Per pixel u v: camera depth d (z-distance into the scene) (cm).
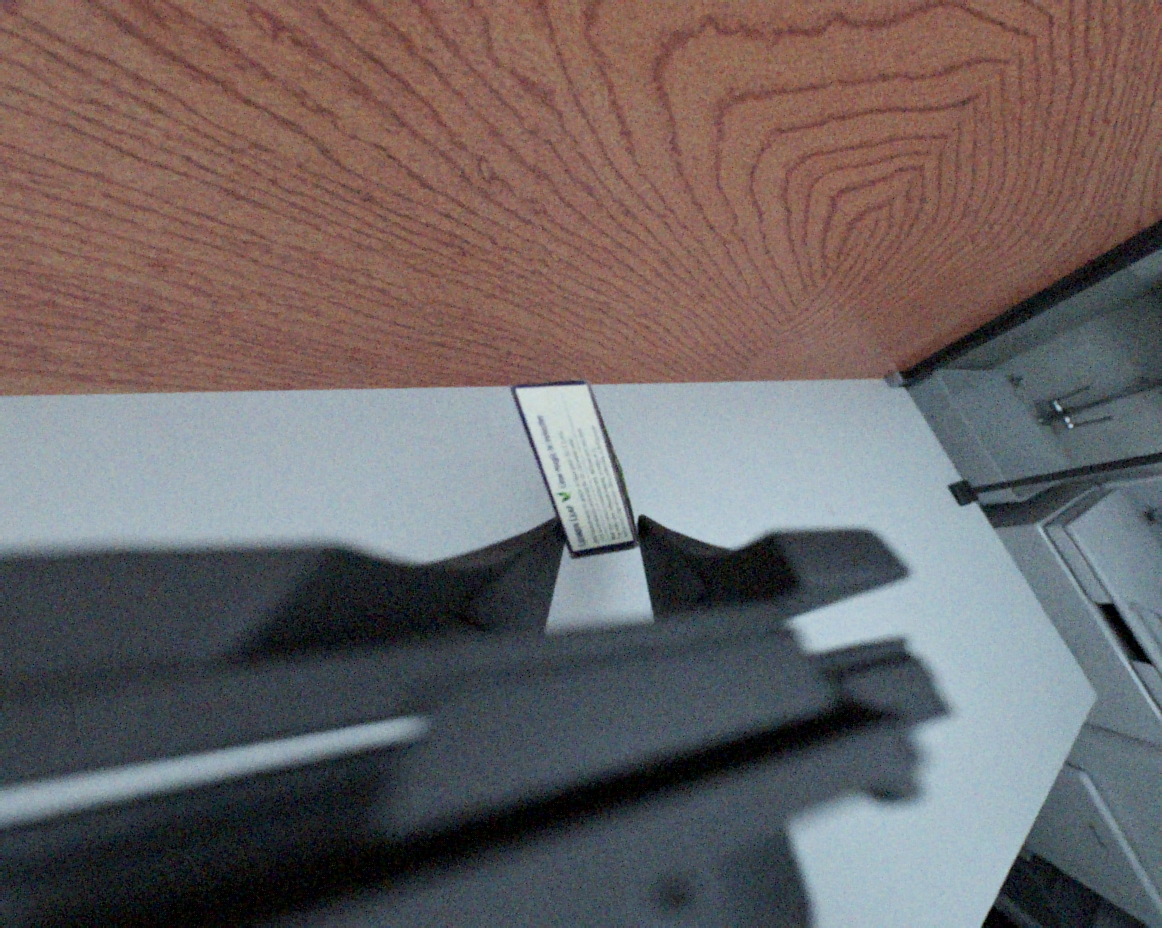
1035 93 17.1
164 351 17.8
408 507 23.7
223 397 21.5
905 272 29.4
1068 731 47.2
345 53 10.2
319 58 10.1
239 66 9.9
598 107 13.0
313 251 15.1
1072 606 66.0
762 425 42.0
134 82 9.7
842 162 17.9
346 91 10.9
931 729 36.9
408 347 22.2
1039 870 115.7
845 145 17.0
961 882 32.0
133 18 8.7
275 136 11.4
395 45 10.3
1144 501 83.8
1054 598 68.1
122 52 9.1
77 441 18.4
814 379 49.9
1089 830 72.7
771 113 14.8
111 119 10.2
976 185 22.0
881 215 22.2
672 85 12.9
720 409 39.9
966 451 83.0
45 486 17.4
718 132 14.9
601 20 10.9
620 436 32.9
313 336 19.4
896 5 12.5
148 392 20.1
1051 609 69.3
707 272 23.0
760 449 40.4
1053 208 26.4
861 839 29.3
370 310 18.8
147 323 16.2
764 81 13.6
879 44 13.4
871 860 29.1
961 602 46.9
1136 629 59.9
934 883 30.8
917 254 27.4
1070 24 14.6
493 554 6.7
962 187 21.8
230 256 14.5
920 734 36.0
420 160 13.1
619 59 11.9
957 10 13.1
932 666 40.2
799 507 39.9
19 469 17.2
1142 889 67.8
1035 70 16.0
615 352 29.2
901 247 26.0
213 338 17.9
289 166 12.2
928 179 20.5
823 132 16.1
